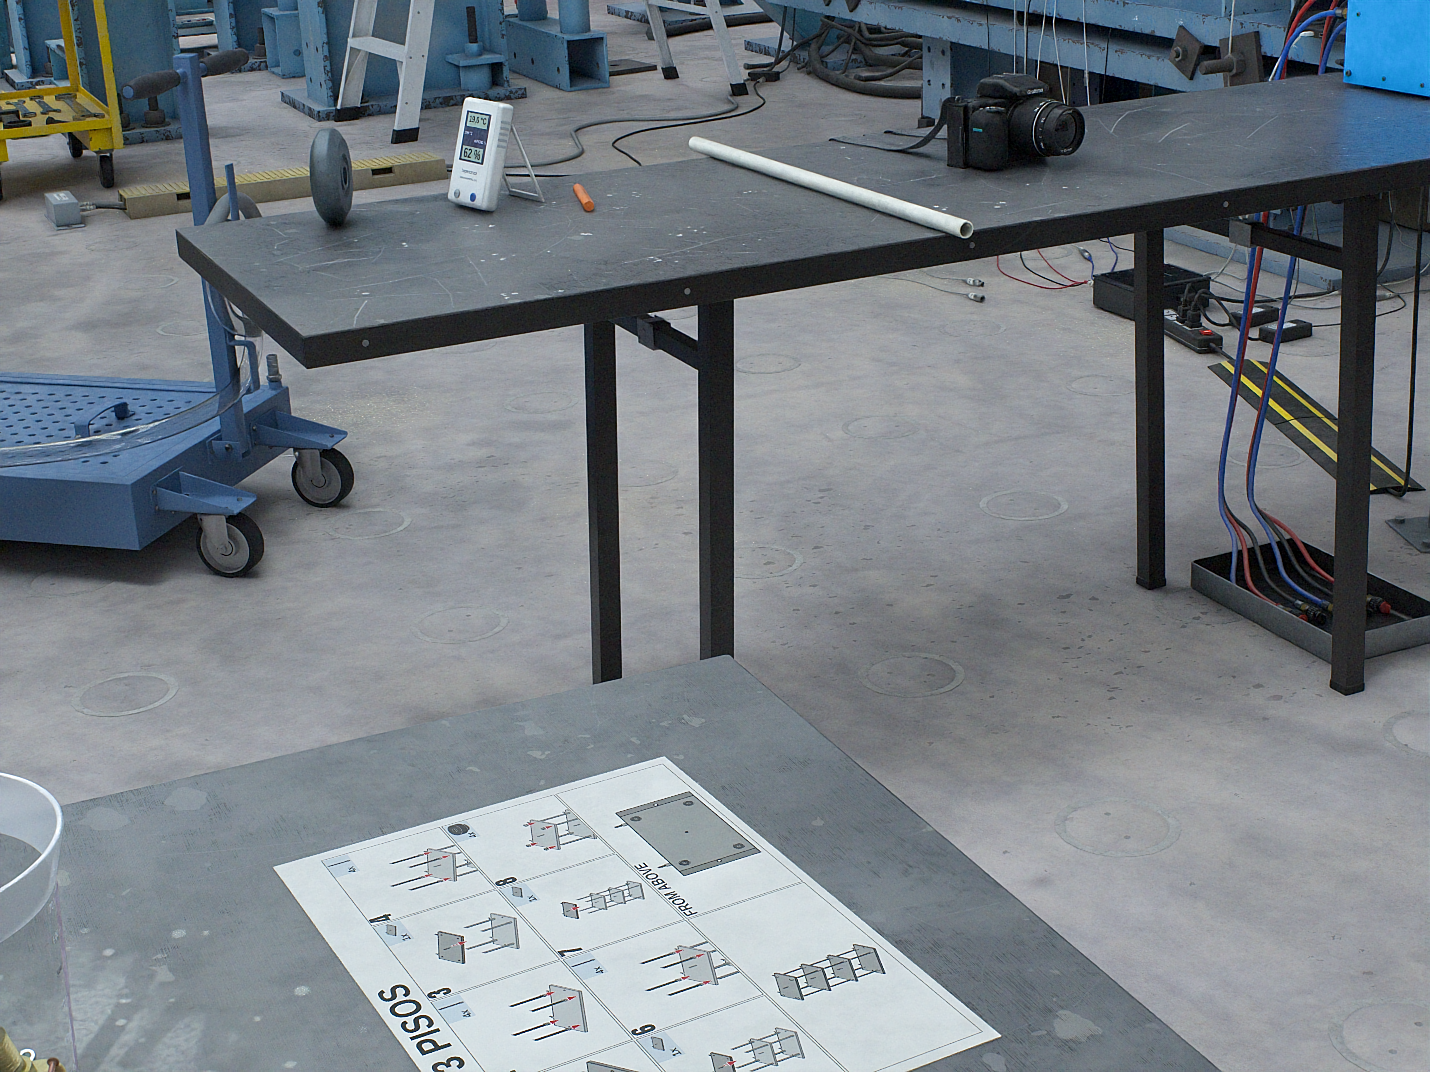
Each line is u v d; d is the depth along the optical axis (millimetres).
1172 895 2412
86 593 3418
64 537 3420
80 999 918
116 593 3413
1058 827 2568
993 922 945
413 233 2437
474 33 7731
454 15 7785
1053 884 2446
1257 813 2580
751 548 3475
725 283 2221
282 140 7209
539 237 2390
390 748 1133
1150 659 3008
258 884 1004
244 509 3760
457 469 3914
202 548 3450
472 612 3273
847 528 3543
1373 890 2403
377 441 4089
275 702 3000
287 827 1056
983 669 3001
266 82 8449
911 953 924
